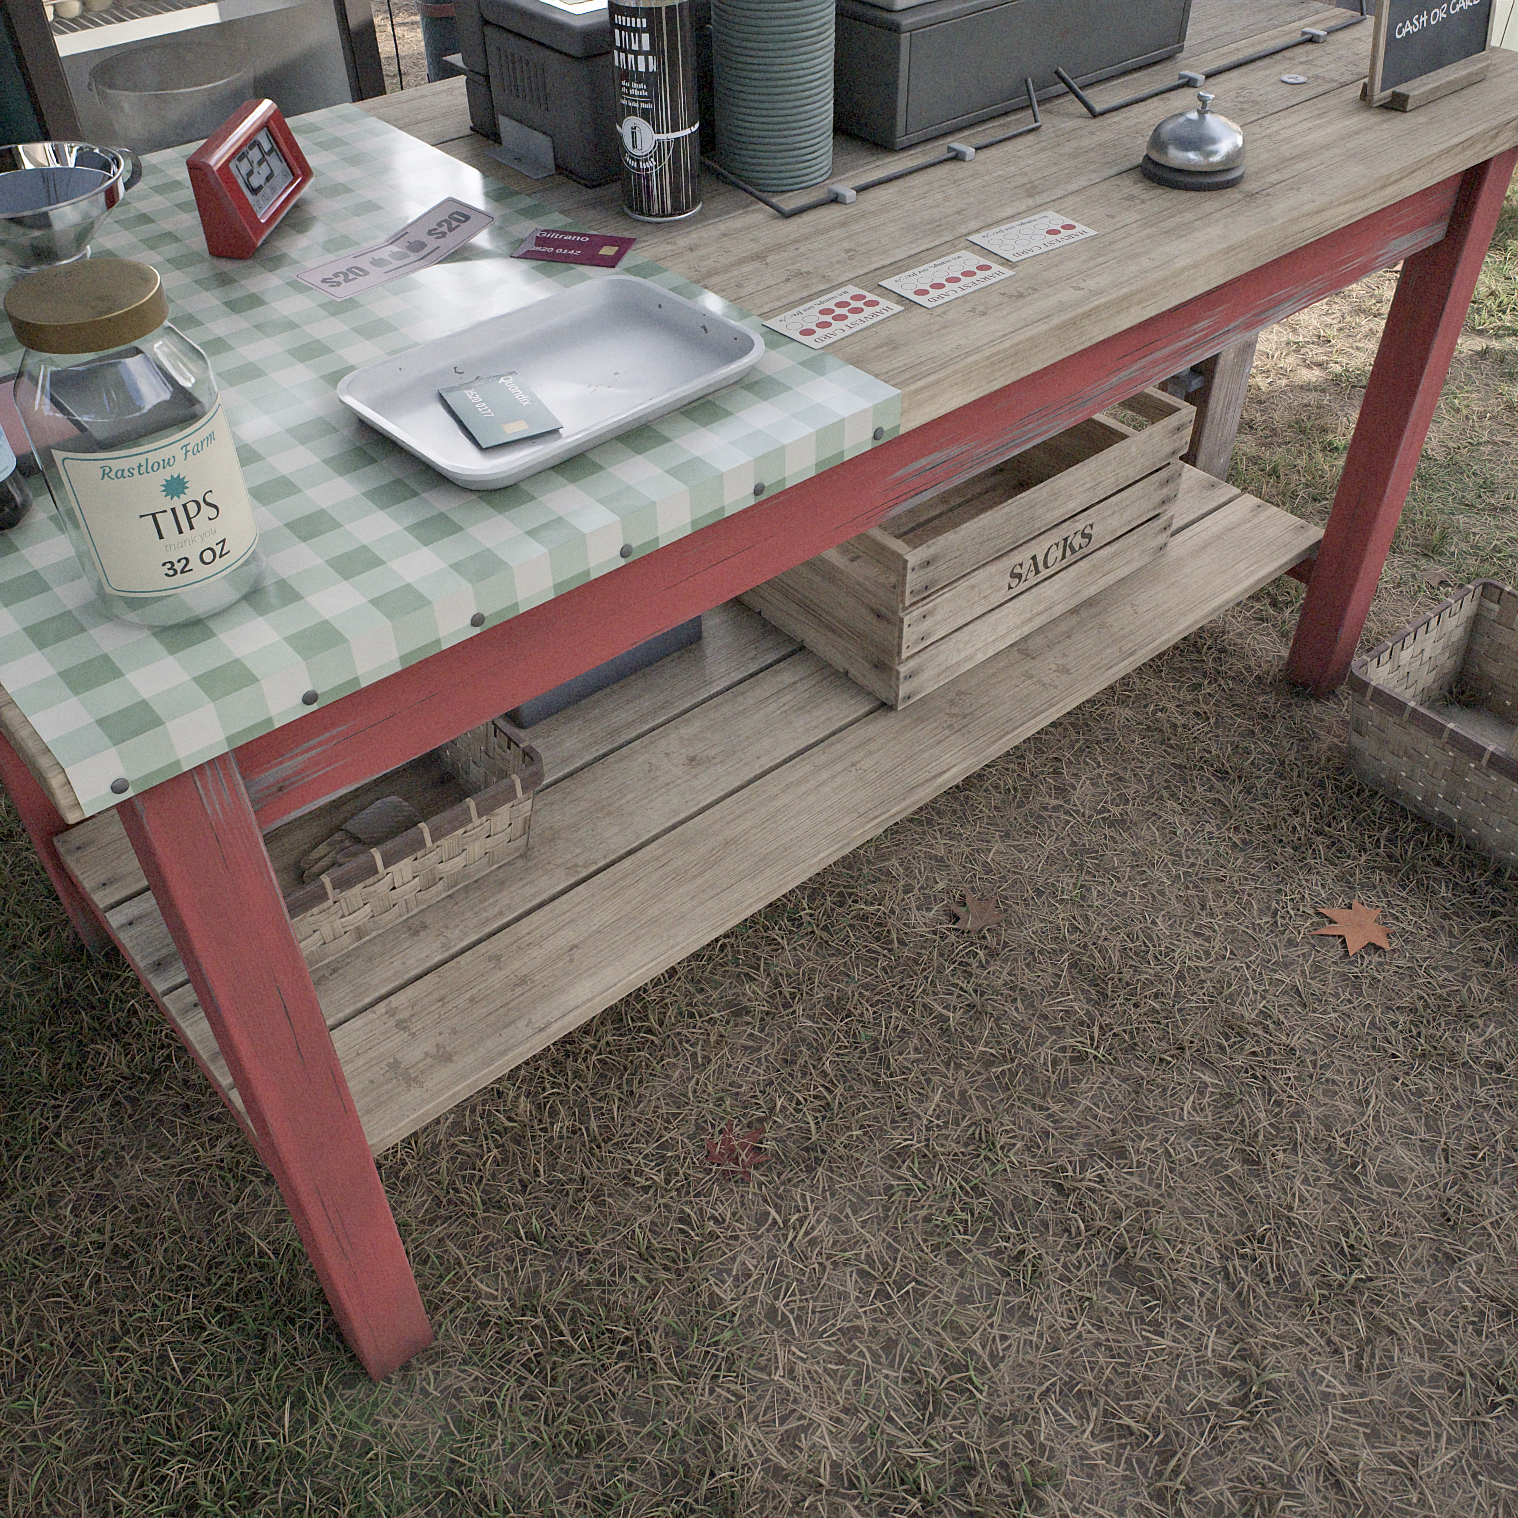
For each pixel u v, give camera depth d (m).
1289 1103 1.436
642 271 1.106
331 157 1.287
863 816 1.468
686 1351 1.263
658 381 0.976
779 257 1.123
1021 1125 1.427
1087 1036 1.495
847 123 1.302
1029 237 1.142
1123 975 1.556
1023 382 1.155
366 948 1.348
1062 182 1.227
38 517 0.864
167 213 1.199
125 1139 1.422
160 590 0.762
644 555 0.976
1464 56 1.399
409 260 1.125
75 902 1.535
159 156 1.294
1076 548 1.654
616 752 1.543
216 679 0.750
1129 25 1.388
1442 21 1.353
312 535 0.847
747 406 0.952
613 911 1.378
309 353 1.014
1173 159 1.203
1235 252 1.145
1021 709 1.587
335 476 0.894
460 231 1.142
